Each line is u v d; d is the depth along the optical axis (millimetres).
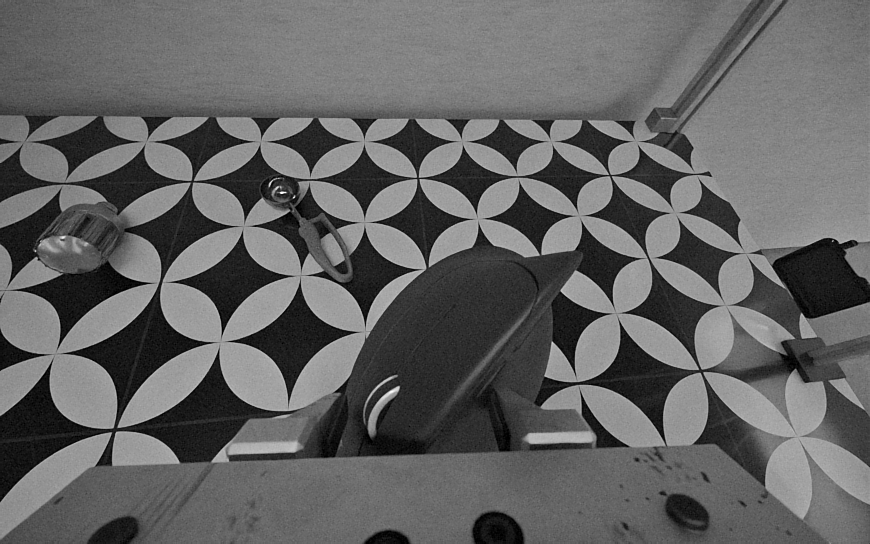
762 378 496
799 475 436
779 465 440
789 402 482
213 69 627
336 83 679
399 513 60
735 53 609
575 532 57
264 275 502
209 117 648
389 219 572
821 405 484
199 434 398
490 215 596
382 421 104
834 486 434
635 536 56
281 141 635
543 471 69
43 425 388
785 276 1474
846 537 408
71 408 399
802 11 676
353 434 117
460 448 121
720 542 55
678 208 646
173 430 397
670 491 64
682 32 681
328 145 642
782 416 471
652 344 506
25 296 456
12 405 395
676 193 665
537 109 793
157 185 562
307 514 60
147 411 404
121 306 461
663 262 581
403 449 93
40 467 369
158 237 516
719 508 61
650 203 646
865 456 456
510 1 594
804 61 775
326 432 102
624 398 463
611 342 501
